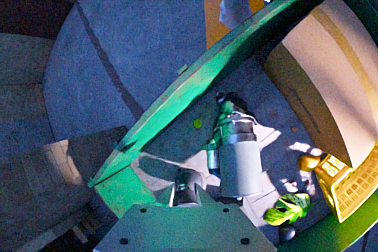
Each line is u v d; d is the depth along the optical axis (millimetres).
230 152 375
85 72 1526
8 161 257
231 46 264
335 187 401
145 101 1273
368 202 223
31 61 1643
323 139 320
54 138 2290
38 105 2145
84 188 1025
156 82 1210
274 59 309
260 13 211
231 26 562
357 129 181
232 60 364
